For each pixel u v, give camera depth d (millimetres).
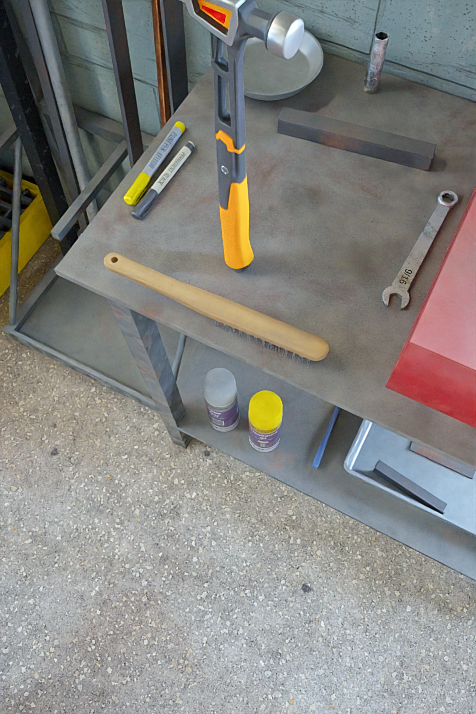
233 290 698
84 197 1179
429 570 1312
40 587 1316
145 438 1455
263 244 724
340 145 779
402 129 798
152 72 1079
